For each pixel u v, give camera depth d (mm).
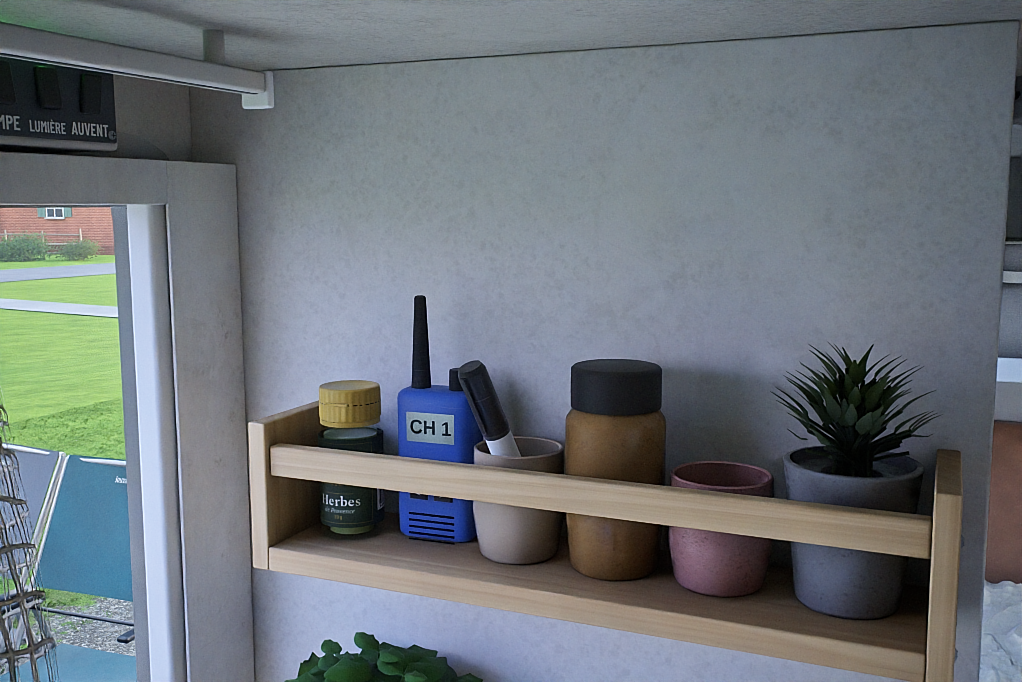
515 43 618
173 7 505
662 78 625
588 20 541
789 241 607
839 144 589
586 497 575
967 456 582
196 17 532
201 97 766
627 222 645
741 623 545
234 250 762
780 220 607
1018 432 2376
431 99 690
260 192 755
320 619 782
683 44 618
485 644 725
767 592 588
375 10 512
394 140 705
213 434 750
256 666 813
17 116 574
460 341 704
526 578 610
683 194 629
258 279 766
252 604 807
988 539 2430
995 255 563
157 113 742
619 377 587
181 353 714
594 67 641
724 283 625
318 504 719
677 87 622
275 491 671
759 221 612
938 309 578
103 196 642
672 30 574
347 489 671
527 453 675
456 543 673
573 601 582
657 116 629
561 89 652
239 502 782
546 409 684
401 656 683
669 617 560
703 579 580
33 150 640
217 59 570
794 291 609
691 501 551
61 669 3032
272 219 754
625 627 571
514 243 678
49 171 603
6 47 440
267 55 668
